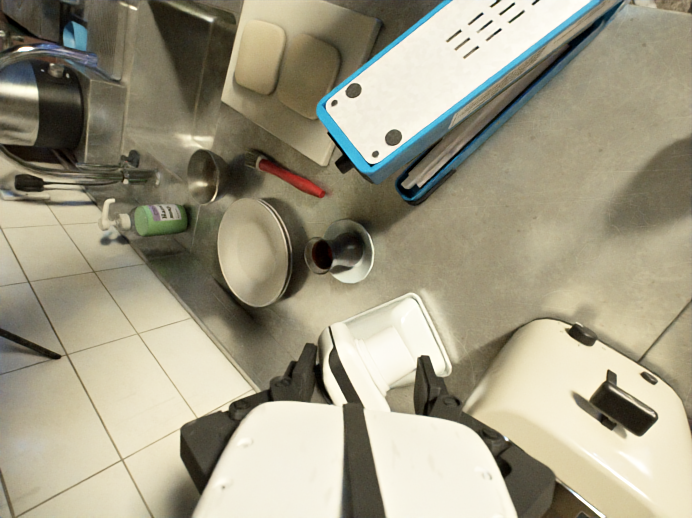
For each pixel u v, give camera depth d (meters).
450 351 0.485
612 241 0.365
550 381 0.278
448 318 0.482
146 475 0.435
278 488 0.105
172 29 0.976
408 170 0.449
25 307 0.587
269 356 0.659
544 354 0.313
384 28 0.494
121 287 0.702
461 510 0.103
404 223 0.507
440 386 0.198
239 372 0.618
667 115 0.330
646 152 0.342
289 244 0.624
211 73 1.064
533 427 0.250
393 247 0.522
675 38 0.322
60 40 1.245
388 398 0.555
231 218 0.706
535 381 0.275
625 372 0.326
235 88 0.676
